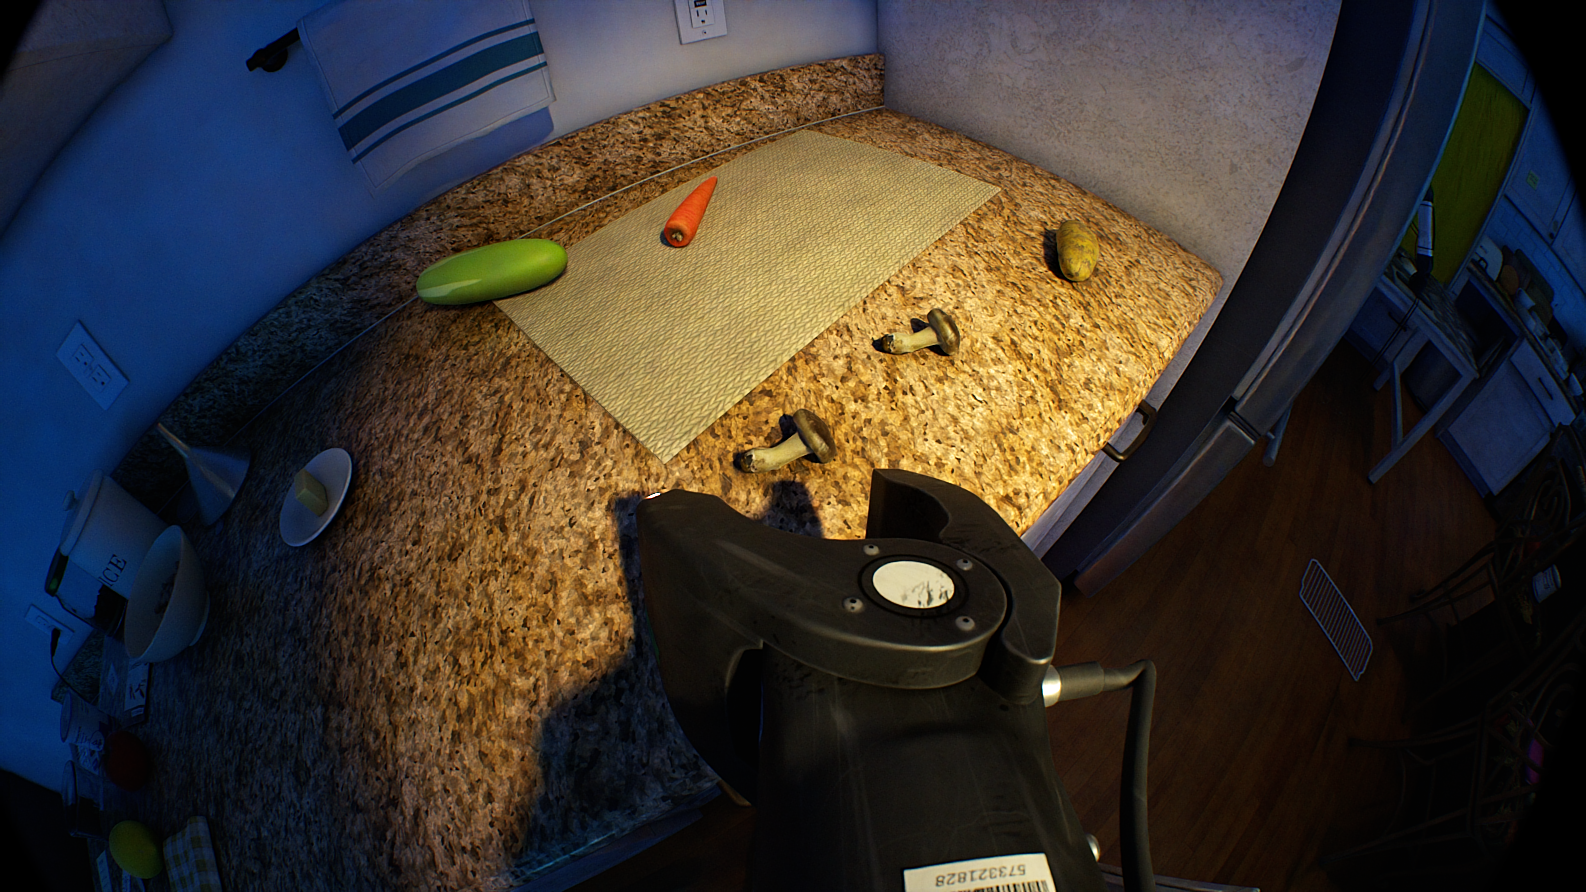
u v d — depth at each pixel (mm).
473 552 298
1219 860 589
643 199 575
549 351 406
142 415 306
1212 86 306
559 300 452
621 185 600
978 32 512
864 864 54
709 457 327
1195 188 397
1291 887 443
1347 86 178
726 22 527
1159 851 663
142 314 261
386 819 188
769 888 60
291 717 220
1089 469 710
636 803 205
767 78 602
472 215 502
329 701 231
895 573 105
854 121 696
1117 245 449
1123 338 361
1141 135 420
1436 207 634
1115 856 690
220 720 208
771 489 308
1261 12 202
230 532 325
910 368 358
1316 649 809
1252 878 518
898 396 343
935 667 83
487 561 293
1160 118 385
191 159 230
